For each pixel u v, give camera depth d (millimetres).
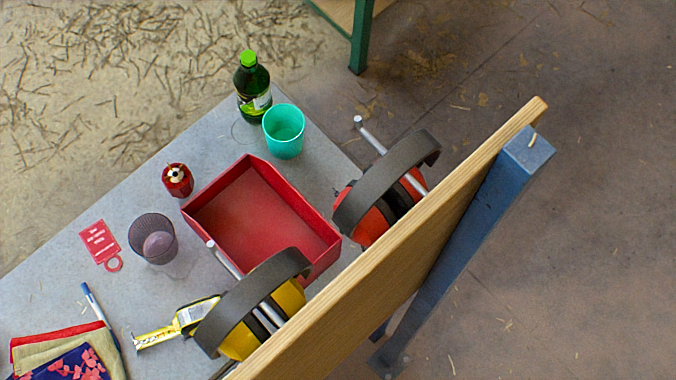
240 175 1454
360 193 826
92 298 1366
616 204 2382
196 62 2497
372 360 2191
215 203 1437
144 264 1398
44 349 1322
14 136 2394
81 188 2346
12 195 2330
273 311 771
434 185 2384
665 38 2586
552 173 2410
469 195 860
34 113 2419
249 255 1406
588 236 2345
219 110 1504
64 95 2445
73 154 2380
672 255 2334
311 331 741
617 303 2279
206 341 793
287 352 728
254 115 1428
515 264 2309
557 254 2324
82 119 2420
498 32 2571
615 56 2556
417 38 2548
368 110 2461
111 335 1327
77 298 1374
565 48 2560
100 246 1405
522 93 2499
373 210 913
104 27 2531
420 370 2198
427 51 2539
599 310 2271
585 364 2217
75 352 1308
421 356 2211
